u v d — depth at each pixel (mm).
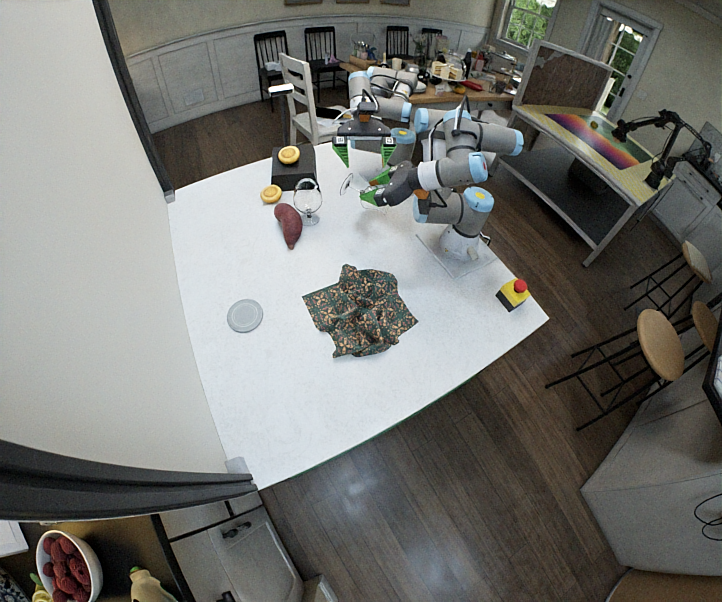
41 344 181
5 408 115
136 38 1903
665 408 975
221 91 2893
